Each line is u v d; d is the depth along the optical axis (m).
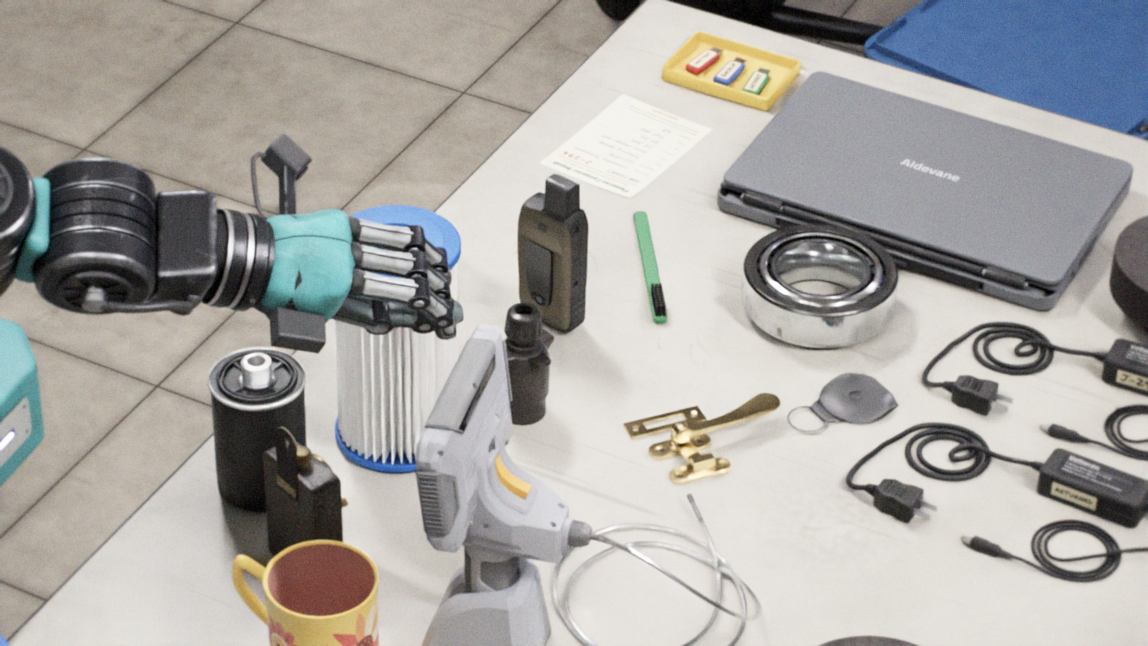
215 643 2.262
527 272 2.557
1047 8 3.900
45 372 3.732
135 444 3.621
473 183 2.775
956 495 2.424
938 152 2.780
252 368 2.318
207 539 2.359
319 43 4.385
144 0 4.475
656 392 2.526
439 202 4.056
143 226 1.691
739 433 2.483
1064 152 2.785
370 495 2.408
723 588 2.327
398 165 4.127
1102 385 2.547
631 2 4.439
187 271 1.699
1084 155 2.782
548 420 2.492
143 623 2.278
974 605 2.316
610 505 2.405
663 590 2.323
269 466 2.285
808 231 2.646
